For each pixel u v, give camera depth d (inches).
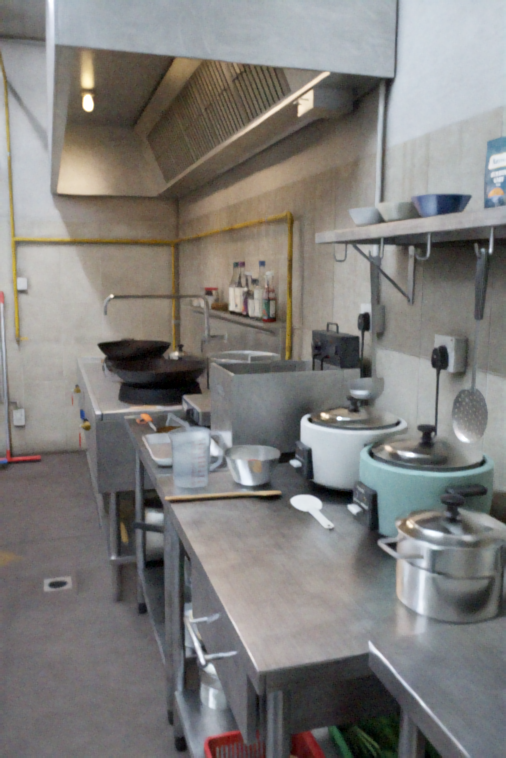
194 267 181.93
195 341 174.82
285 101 90.39
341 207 90.22
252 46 70.12
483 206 61.00
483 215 44.98
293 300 109.34
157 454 81.56
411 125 72.73
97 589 114.61
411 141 72.44
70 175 188.63
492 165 53.71
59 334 196.58
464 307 64.39
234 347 137.94
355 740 65.01
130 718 81.55
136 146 192.69
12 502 157.55
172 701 79.69
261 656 38.88
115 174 192.15
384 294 79.64
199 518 60.61
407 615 43.60
